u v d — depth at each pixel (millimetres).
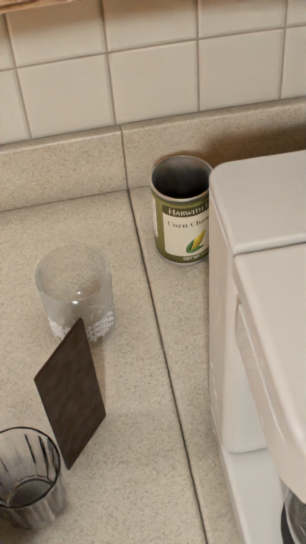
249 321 457
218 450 735
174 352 829
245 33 859
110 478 737
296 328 431
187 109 930
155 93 903
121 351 834
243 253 476
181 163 876
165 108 923
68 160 939
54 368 637
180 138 946
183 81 896
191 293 880
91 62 852
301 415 395
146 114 925
